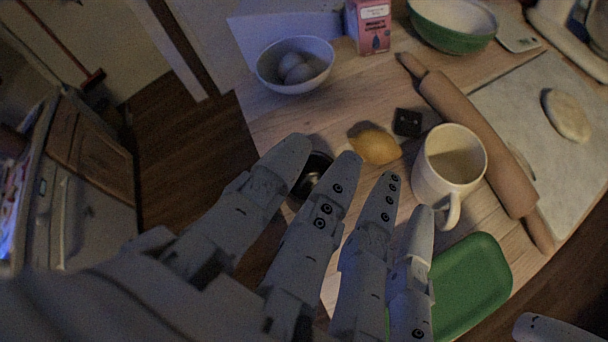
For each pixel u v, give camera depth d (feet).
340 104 1.448
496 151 0.969
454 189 0.851
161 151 5.648
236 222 0.189
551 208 0.905
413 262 0.275
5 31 2.851
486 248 0.786
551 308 2.626
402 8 5.654
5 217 1.790
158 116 6.249
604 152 0.911
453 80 1.391
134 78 6.262
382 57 1.564
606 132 0.954
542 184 0.969
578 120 0.975
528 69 1.289
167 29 3.877
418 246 0.287
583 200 0.857
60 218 2.500
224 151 5.245
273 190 0.250
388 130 1.321
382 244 0.276
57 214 2.466
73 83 5.138
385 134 1.144
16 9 2.808
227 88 5.893
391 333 0.203
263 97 1.582
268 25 2.568
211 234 0.164
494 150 0.976
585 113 0.989
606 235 2.738
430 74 1.220
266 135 1.447
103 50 5.021
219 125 5.591
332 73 1.568
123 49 5.362
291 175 0.267
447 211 1.081
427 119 1.306
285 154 0.278
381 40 1.479
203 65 5.083
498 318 2.887
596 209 3.011
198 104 5.730
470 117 1.067
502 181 0.942
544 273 2.936
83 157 3.450
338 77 1.544
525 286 2.965
